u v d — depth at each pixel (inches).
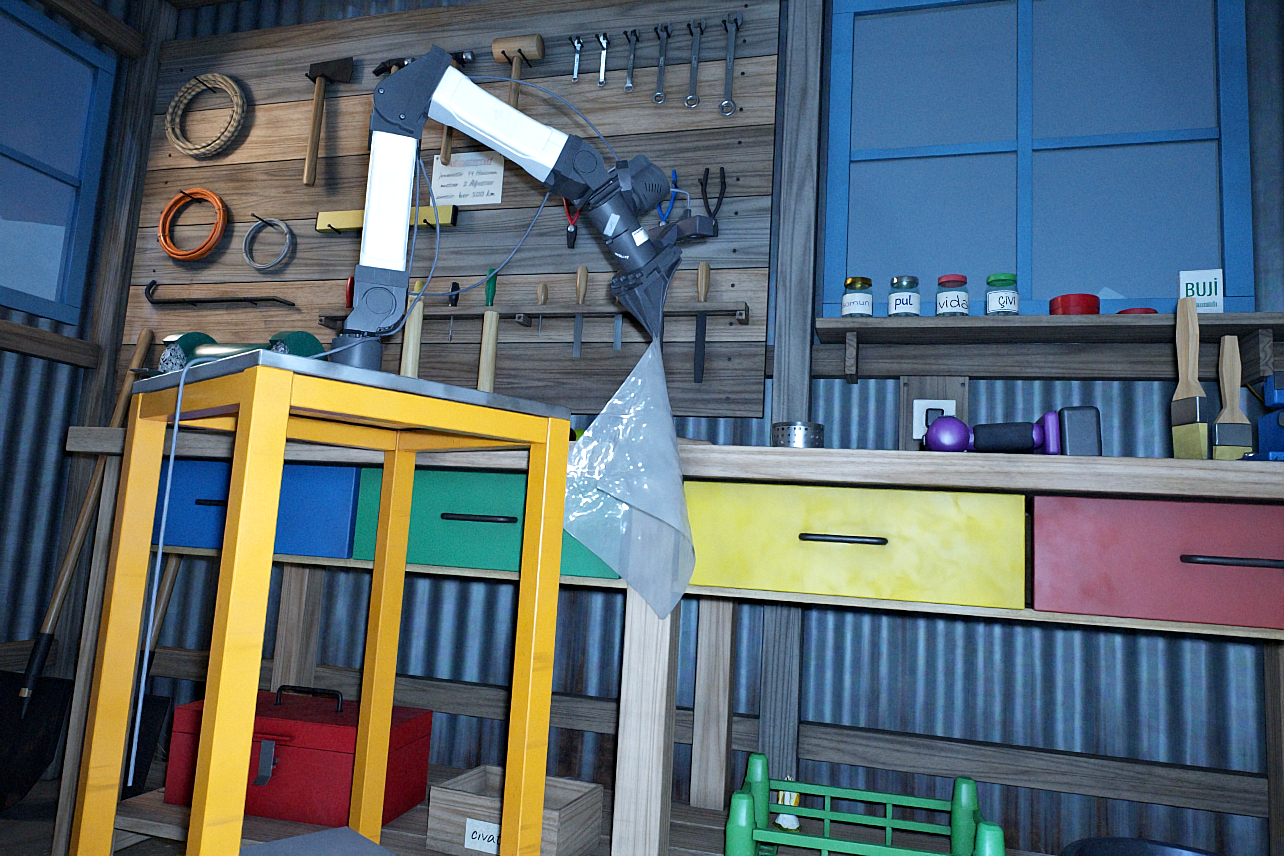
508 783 40.45
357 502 57.22
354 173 91.19
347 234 90.35
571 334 81.76
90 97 98.08
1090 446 45.94
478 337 84.42
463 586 85.04
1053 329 66.64
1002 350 71.92
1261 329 62.76
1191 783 64.03
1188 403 44.39
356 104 92.38
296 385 33.18
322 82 92.78
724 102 80.01
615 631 79.82
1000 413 73.26
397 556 51.38
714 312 77.17
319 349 68.45
